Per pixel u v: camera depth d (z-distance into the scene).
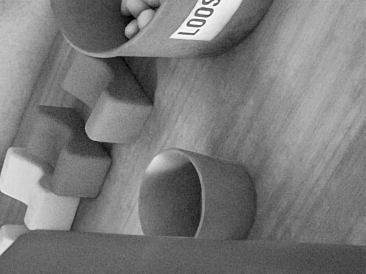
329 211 0.610
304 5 0.646
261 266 0.062
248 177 0.674
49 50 0.969
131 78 0.808
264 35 0.679
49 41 0.961
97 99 0.815
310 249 0.066
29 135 0.876
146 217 0.693
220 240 0.070
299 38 0.648
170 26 0.635
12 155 0.907
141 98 0.786
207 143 0.726
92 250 0.065
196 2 0.625
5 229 0.913
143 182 0.691
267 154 0.666
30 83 0.983
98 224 0.851
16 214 0.995
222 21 0.658
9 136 1.014
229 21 0.662
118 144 0.833
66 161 0.814
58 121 0.861
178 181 0.707
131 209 0.807
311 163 0.628
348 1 0.610
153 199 0.699
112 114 0.771
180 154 0.675
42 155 0.876
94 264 0.062
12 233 0.913
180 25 0.639
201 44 0.681
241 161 0.690
